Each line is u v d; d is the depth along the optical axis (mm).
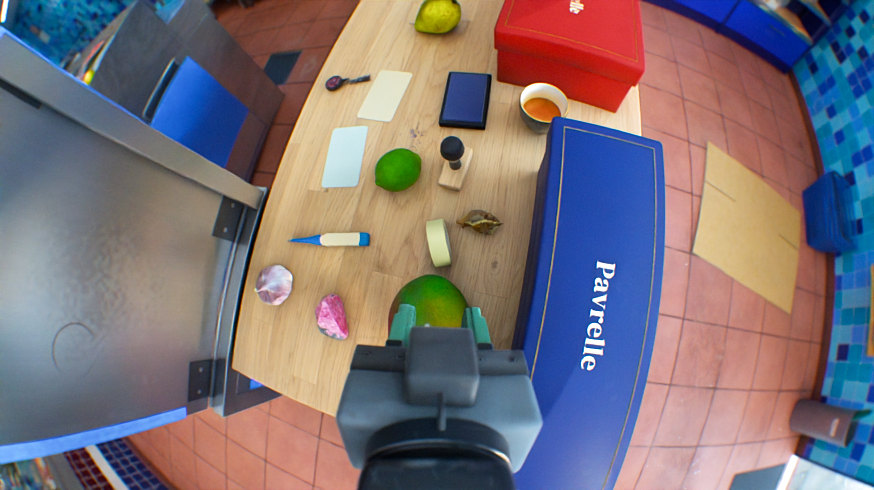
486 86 414
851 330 669
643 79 1314
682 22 1350
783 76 1189
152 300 283
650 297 239
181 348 340
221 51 999
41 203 111
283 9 1766
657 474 1008
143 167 238
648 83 1307
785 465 818
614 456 220
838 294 833
